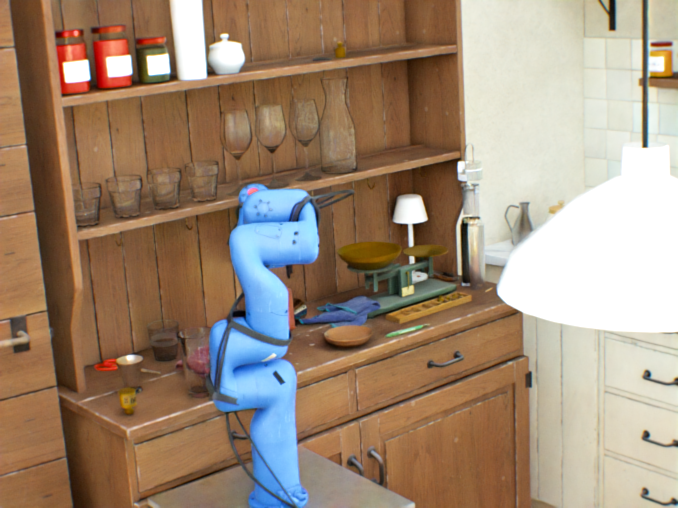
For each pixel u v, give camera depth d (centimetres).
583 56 395.1
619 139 390.7
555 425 361.0
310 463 263.5
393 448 304.5
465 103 361.9
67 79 252.7
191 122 297.0
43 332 254.5
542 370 360.4
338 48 306.3
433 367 311.5
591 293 107.2
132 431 248.7
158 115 290.4
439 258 348.7
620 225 110.1
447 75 330.0
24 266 249.3
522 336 334.0
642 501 342.0
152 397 265.7
